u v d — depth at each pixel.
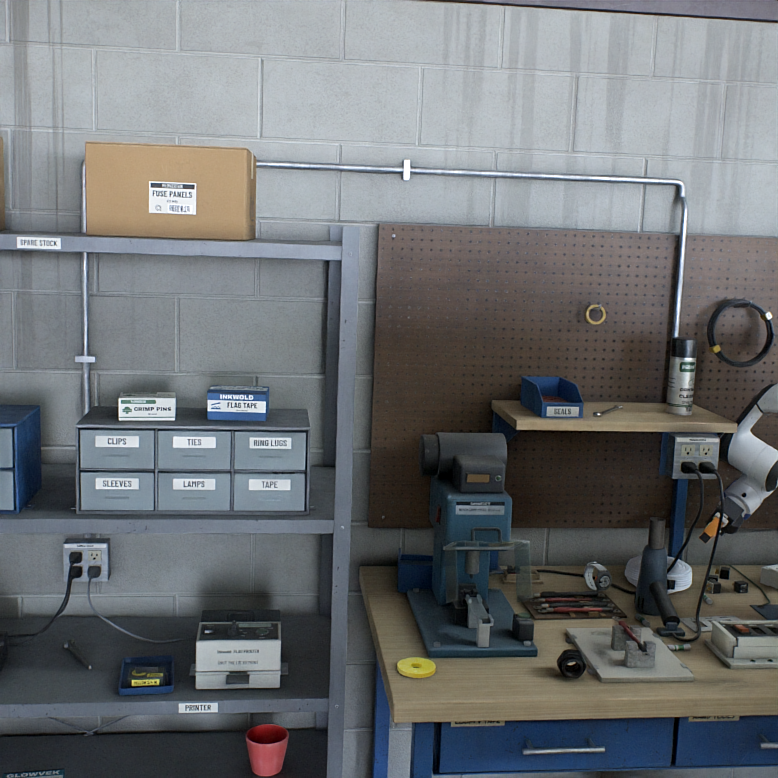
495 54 2.595
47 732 2.749
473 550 2.270
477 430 2.722
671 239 2.698
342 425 2.173
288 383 2.671
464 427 2.717
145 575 2.710
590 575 2.660
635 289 2.709
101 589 2.702
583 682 2.085
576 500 2.786
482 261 2.651
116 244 2.064
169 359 2.626
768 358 2.783
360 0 2.537
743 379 2.784
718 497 2.832
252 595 2.754
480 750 2.056
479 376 2.699
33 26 2.461
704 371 2.768
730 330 2.757
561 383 2.646
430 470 2.367
